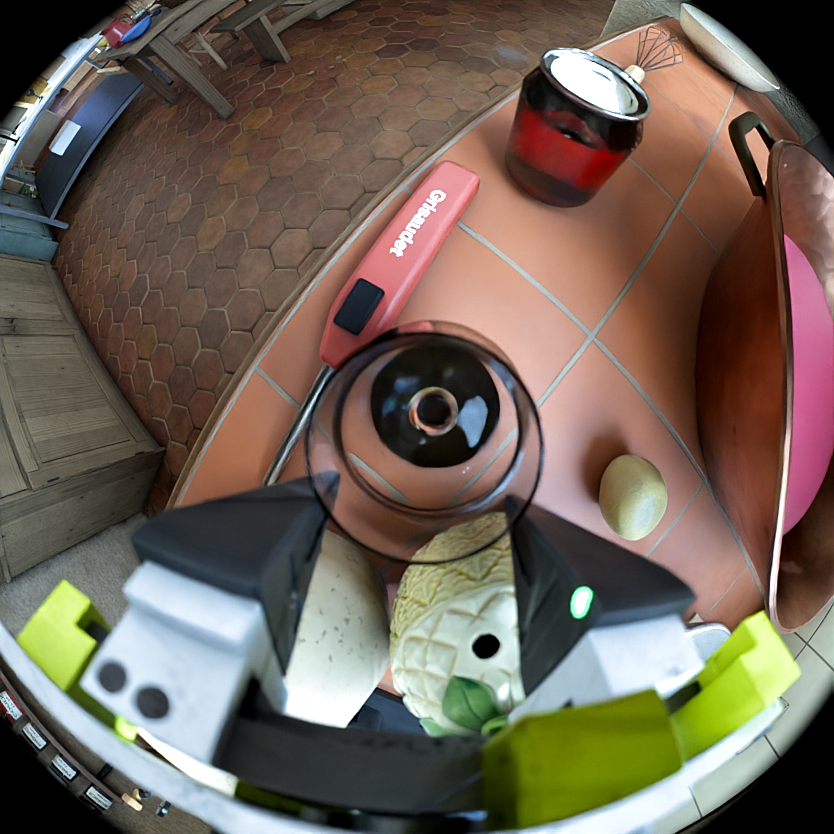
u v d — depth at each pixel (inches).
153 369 46.11
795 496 5.57
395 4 31.33
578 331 7.23
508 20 30.24
